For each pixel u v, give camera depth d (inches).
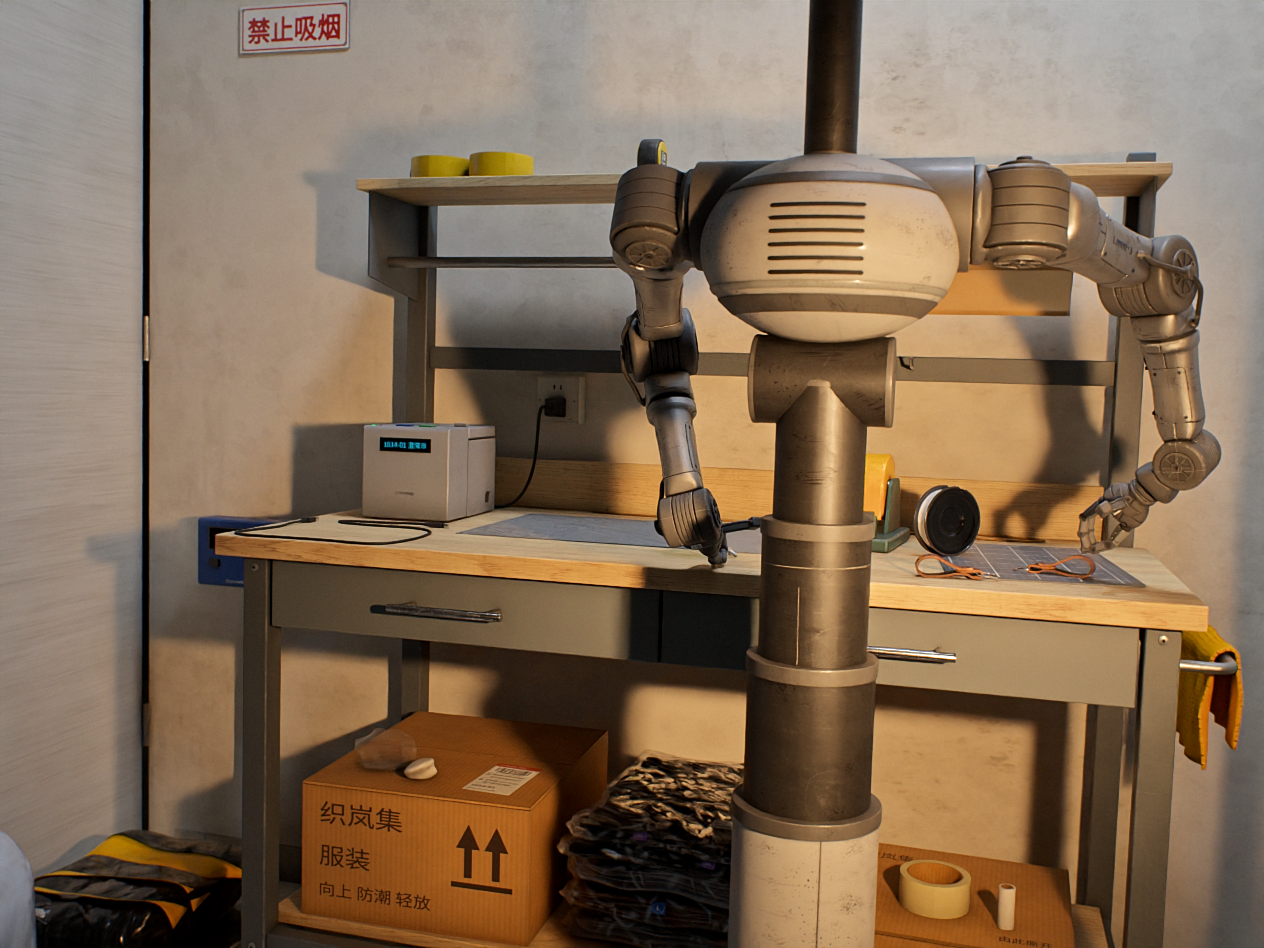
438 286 88.96
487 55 86.84
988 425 78.62
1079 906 75.24
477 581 64.61
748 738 47.78
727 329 83.09
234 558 90.18
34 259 84.16
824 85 44.98
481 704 89.94
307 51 90.85
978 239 44.94
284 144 91.85
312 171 91.32
